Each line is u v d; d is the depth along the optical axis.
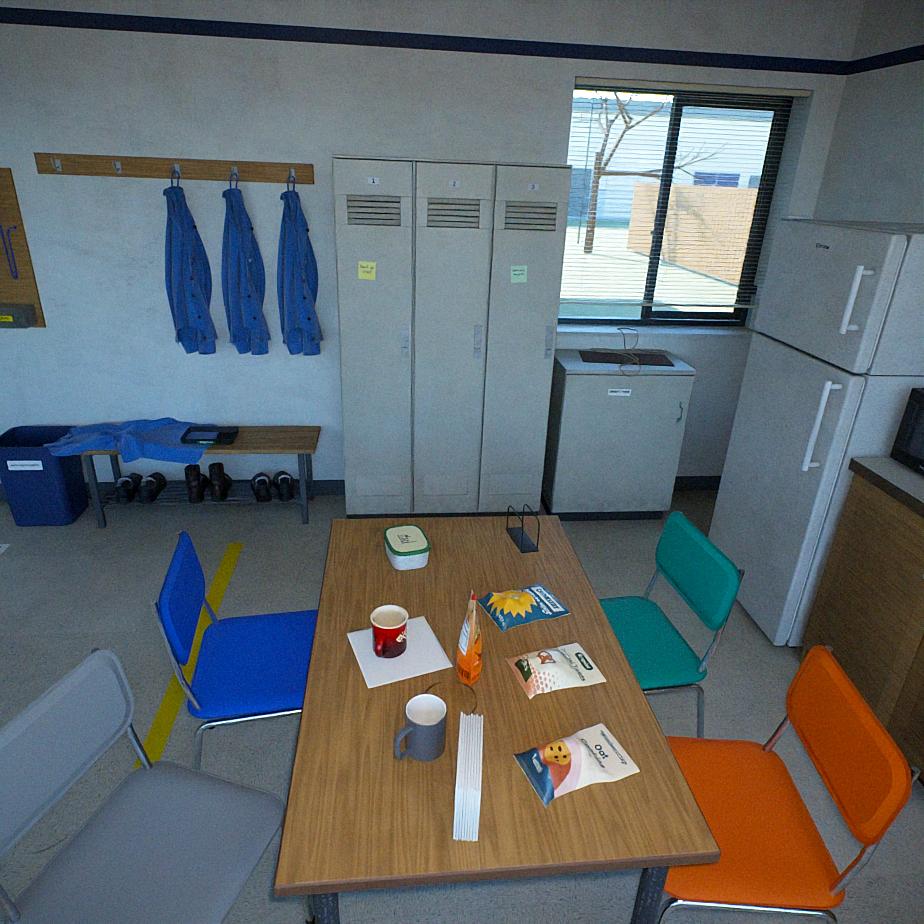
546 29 3.021
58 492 3.352
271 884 1.770
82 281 3.258
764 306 2.748
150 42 2.886
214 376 3.520
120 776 2.061
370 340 3.079
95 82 2.926
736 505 2.984
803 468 2.403
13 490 3.320
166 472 3.716
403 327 3.067
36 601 2.851
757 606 2.819
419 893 1.763
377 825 1.136
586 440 3.444
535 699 1.422
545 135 3.204
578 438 3.434
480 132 3.169
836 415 2.310
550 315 3.119
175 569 1.736
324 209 3.238
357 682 1.449
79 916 1.247
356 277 2.955
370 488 3.406
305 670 1.878
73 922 1.235
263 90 3.004
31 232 3.145
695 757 1.646
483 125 3.158
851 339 2.231
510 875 1.081
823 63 3.200
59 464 3.307
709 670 2.611
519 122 3.168
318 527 3.526
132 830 1.412
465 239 2.937
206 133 3.051
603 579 3.174
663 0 3.022
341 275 2.945
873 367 2.221
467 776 1.179
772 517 2.703
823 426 2.379
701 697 1.941
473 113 3.132
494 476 3.446
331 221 3.263
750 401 2.861
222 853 1.371
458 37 2.998
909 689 2.083
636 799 1.203
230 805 1.473
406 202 2.848
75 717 1.350
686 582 2.014
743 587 2.930
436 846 1.104
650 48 3.097
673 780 1.244
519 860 1.087
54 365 3.410
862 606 2.288
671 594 3.080
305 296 3.226
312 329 3.297
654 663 1.961
